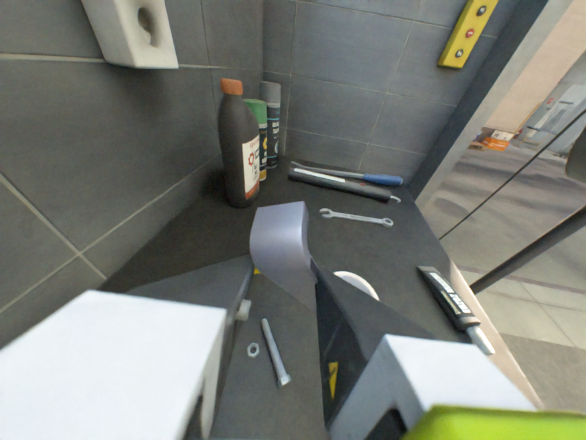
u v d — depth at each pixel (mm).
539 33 500
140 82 275
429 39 626
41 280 209
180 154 388
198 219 383
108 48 215
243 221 398
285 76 753
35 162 185
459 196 2724
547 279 1612
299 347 232
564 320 1305
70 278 235
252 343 222
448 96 717
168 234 342
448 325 281
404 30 621
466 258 1678
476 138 5720
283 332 243
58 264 220
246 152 350
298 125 867
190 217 384
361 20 621
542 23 488
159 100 313
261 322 241
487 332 281
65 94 197
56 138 197
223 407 183
